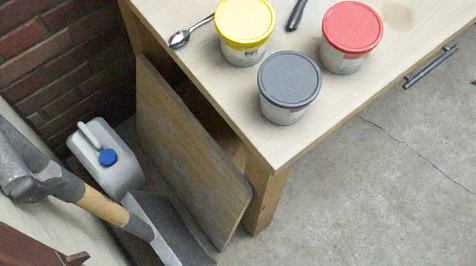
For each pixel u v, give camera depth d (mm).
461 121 1618
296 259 1424
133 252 1418
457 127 1609
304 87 696
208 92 785
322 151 1561
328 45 749
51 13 1031
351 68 781
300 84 698
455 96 1654
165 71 1308
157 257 1415
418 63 839
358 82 798
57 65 1172
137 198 1234
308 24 841
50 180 555
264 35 727
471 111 1634
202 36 825
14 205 493
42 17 1023
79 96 1339
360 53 727
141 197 1259
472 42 1744
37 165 613
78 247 714
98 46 1219
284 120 742
